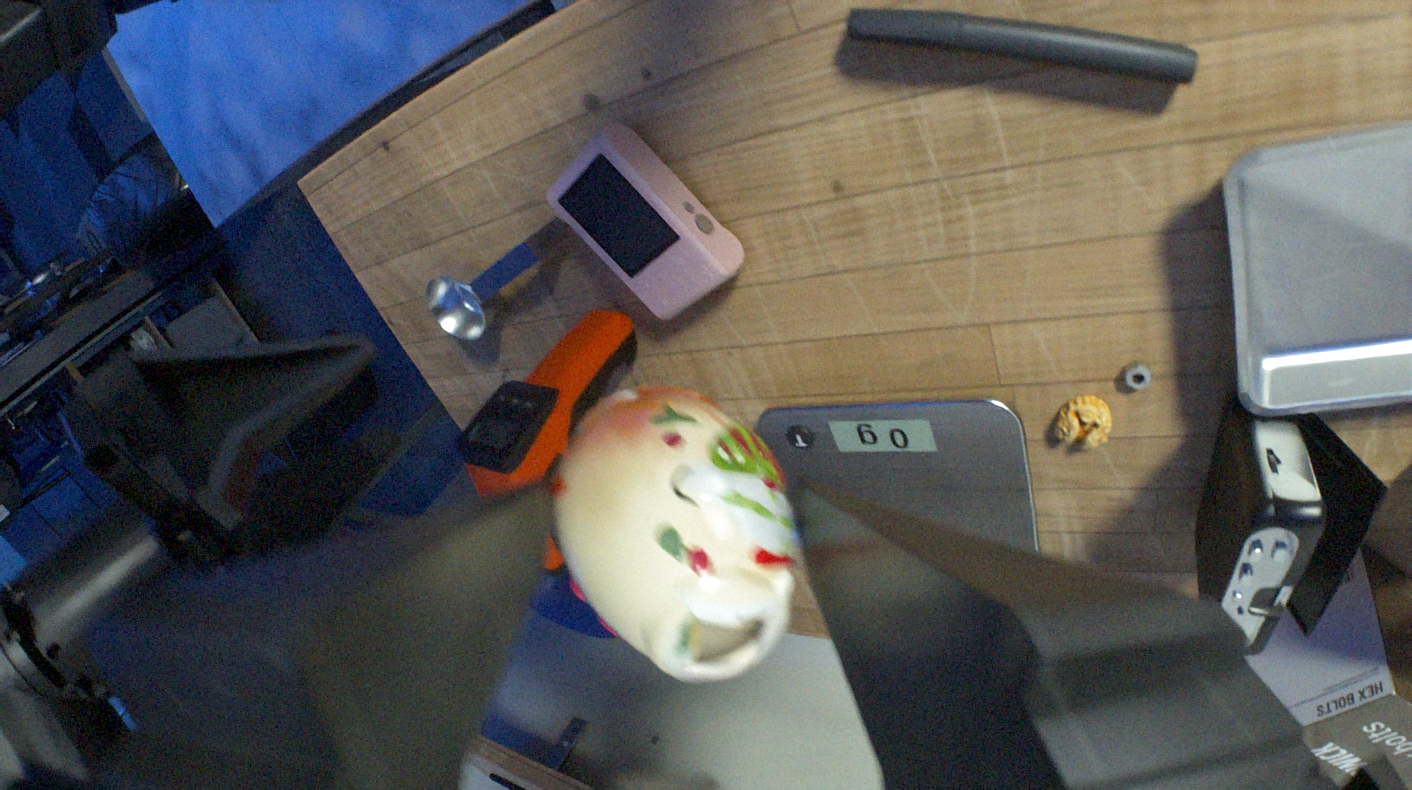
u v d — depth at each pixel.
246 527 0.205
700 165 0.328
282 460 2.496
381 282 0.526
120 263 1.567
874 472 0.389
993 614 0.062
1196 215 0.233
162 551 0.172
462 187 0.412
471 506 0.102
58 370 2.018
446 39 0.331
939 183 0.280
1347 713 0.230
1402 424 0.231
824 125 0.287
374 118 0.731
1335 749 0.249
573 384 0.373
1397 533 0.262
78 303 2.806
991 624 0.062
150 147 1.417
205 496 0.148
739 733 0.548
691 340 0.411
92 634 0.050
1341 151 0.187
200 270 2.544
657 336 0.422
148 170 1.426
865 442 0.376
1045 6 0.213
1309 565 0.251
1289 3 0.169
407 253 0.484
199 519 0.196
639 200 0.321
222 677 0.052
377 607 0.066
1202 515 0.304
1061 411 0.320
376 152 0.426
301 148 0.449
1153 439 0.308
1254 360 0.250
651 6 0.282
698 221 0.327
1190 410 0.288
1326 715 0.240
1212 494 0.286
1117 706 0.053
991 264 0.293
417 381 2.517
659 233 0.329
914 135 0.271
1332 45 0.169
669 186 0.324
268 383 0.195
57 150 3.050
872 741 0.092
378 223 0.476
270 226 2.314
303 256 2.333
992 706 0.060
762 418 0.401
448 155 0.398
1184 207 0.234
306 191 0.493
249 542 0.207
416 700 0.074
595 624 0.540
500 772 0.479
